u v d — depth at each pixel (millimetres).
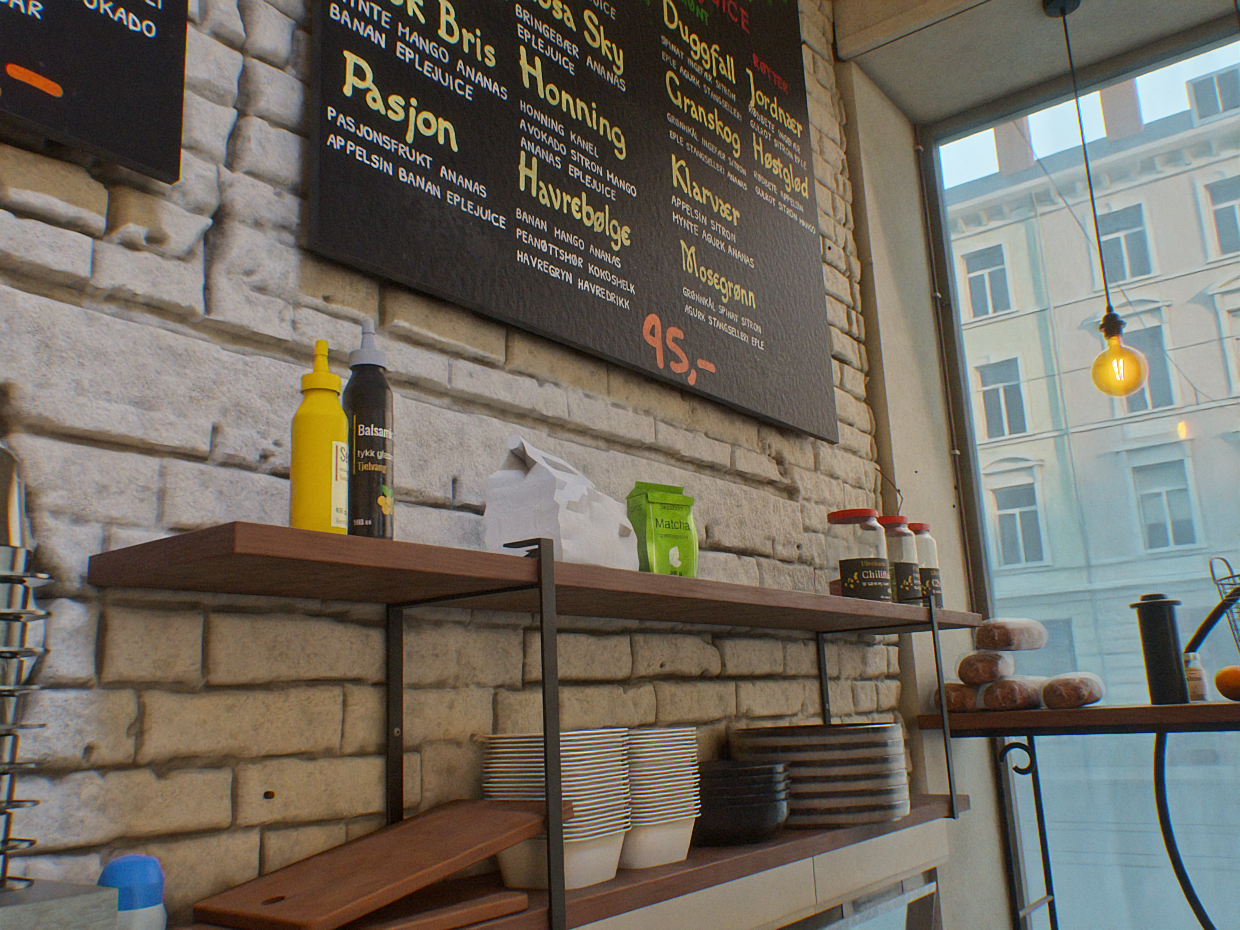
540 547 1163
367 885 969
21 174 1030
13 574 737
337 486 1052
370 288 1373
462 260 1449
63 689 986
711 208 2053
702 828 1476
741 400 2019
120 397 1072
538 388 1615
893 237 2924
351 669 1247
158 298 1133
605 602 1399
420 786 1301
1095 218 2544
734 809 1472
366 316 1357
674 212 1935
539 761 1218
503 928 1033
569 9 1769
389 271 1336
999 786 2364
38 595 1005
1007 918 2744
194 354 1150
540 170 1627
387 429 1132
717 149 2115
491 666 1439
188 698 1079
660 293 1848
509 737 1249
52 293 1056
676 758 1378
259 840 1112
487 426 1502
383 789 1252
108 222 1111
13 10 1000
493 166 1537
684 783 1381
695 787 1416
